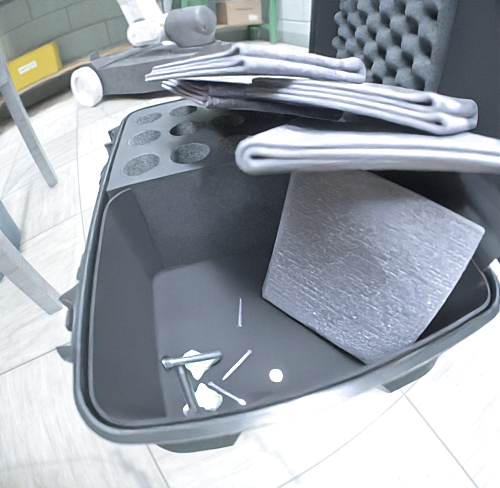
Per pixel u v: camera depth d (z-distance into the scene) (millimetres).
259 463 237
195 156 348
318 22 372
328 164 150
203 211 342
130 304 278
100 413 138
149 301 357
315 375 296
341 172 245
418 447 223
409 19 228
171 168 297
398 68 292
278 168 165
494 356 275
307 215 284
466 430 220
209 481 223
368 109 157
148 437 128
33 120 1107
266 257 414
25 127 468
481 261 187
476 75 198
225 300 370
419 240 213
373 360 276
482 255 186
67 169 658
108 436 126
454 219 187
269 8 1529
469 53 192
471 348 292
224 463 238
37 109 1270
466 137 147
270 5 1501
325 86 183
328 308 298
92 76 898
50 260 440
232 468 234
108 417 137
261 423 134
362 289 265
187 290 383
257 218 376
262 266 404
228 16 1542
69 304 199
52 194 584
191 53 827
